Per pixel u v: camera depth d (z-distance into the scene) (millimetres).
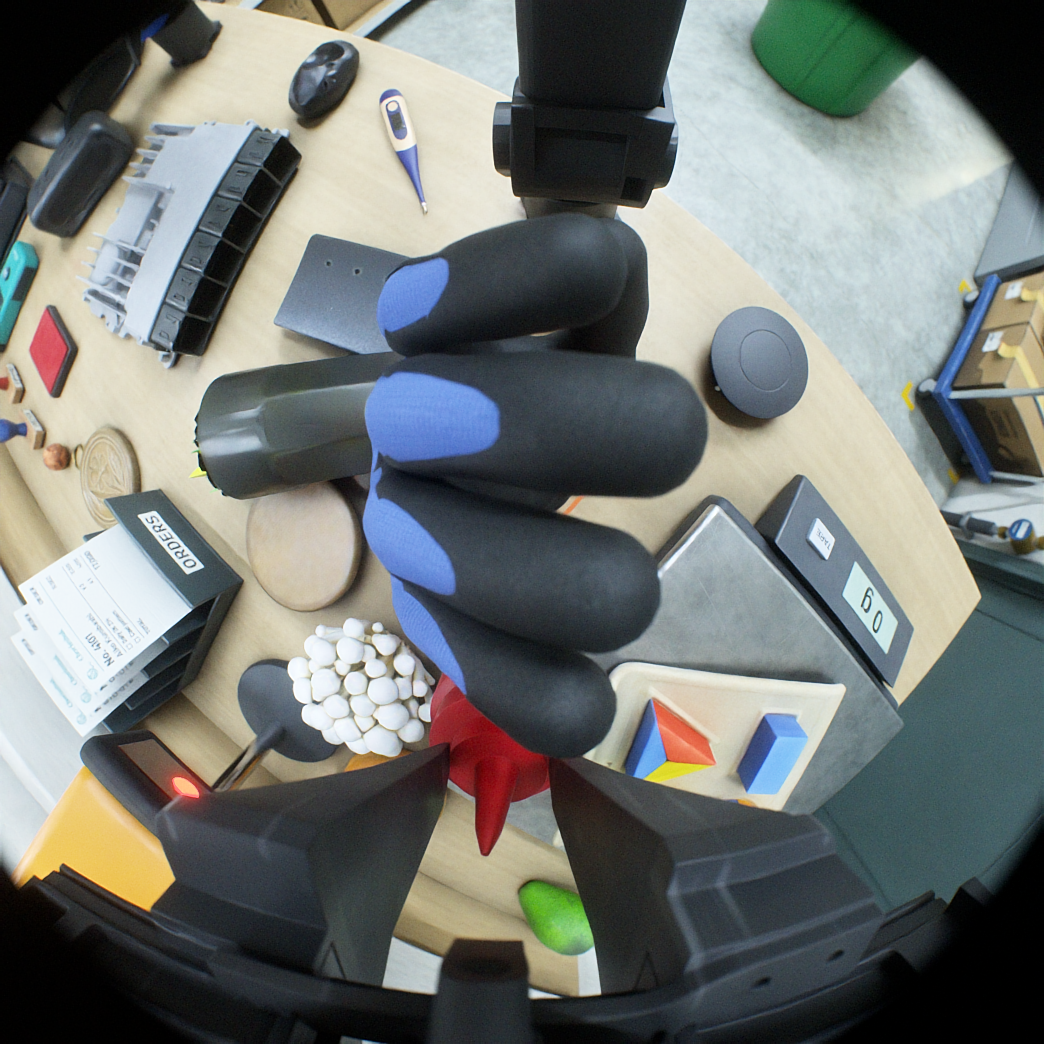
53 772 167
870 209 918
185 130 216
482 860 349
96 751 81
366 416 80
